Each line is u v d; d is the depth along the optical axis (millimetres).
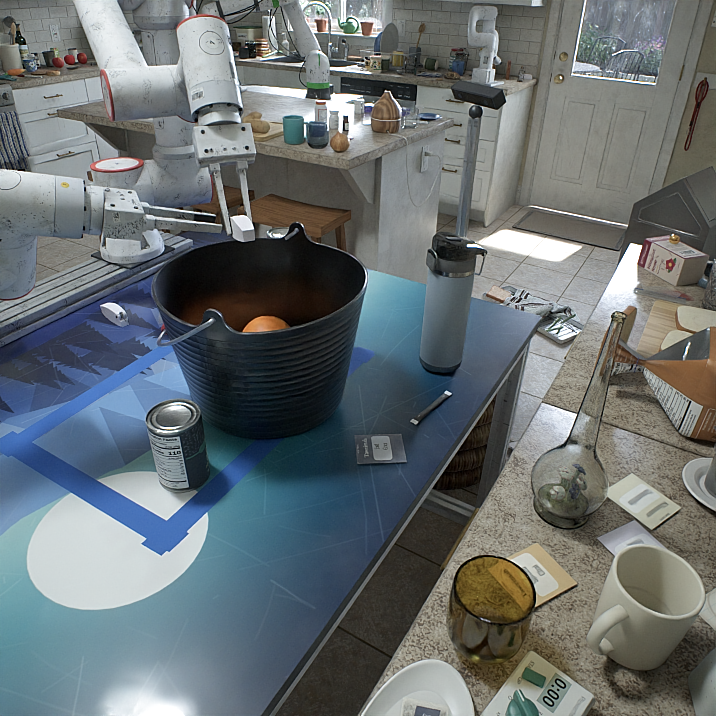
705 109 3634
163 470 813
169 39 1200
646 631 523
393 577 1714
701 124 3683
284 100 3090
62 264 3475
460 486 1979
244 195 891
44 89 3742
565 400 932
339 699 1414
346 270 1005
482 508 739
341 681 1452
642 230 2295
